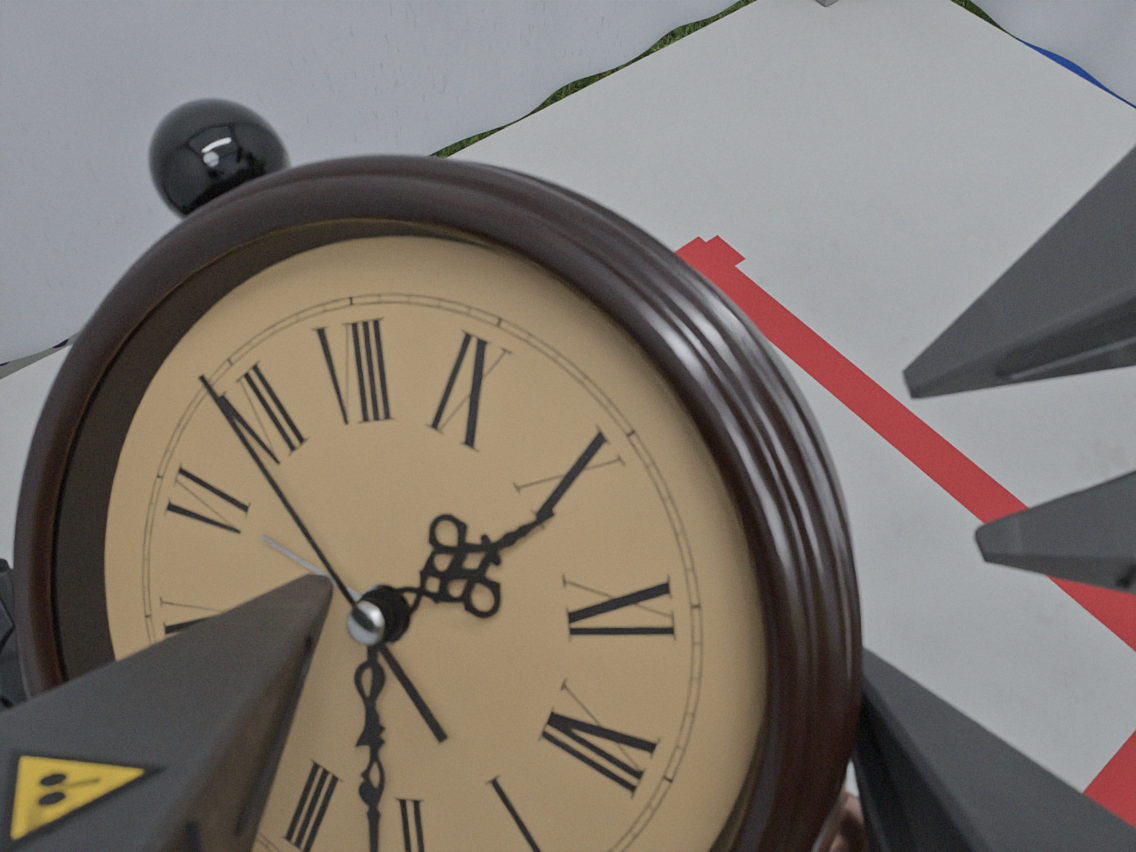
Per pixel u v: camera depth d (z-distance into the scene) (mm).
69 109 350
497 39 463
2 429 395
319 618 107
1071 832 81
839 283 453
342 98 431
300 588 108
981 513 383
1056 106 533
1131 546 90
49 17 321
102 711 78
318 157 446
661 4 538
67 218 383
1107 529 92
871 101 533
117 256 413
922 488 389
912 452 399
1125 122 526
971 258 465
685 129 516
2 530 369
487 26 454
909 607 359
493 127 512
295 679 102
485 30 455
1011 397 417
